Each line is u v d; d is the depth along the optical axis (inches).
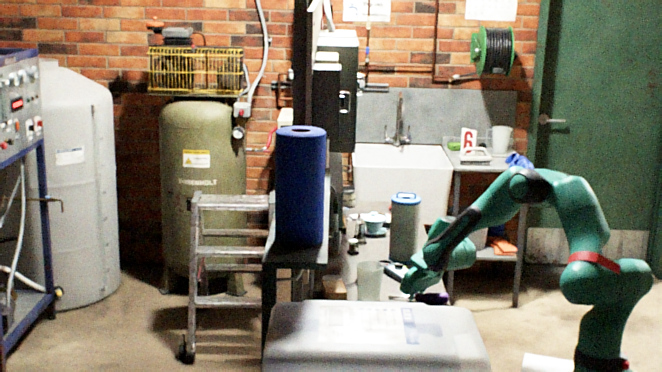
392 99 197.41
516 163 181.67
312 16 90.71
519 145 200.14
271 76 196.64
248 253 160.24
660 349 169.40
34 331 170.71
